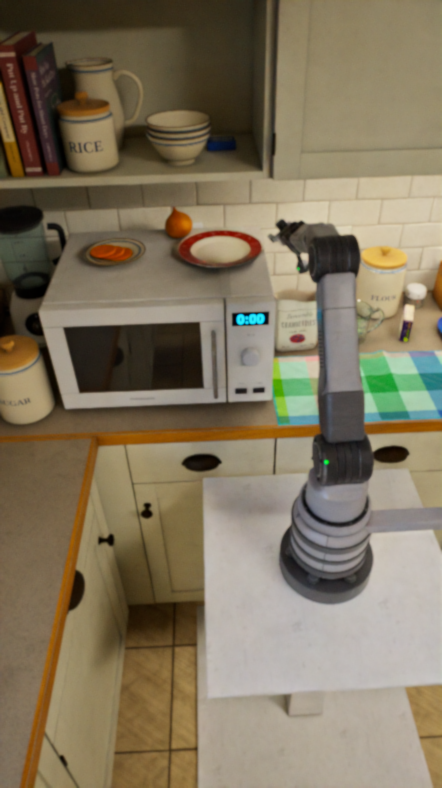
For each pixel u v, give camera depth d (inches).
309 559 44.65
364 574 46.31
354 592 45.85
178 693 69.14
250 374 52.98
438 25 42.50
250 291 49.35
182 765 63.19
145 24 52.12
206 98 56.35
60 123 47.88
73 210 63.33
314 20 41.98
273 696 68.12
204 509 54.05
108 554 61.86
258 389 54.01
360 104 45.85
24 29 52.00
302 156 48.04
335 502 40.47
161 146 49.25
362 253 64.88
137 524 62.97
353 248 37.14
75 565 43.43
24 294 60.46
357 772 61.86
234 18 52.09
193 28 52.47
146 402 54.73
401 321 64.38
